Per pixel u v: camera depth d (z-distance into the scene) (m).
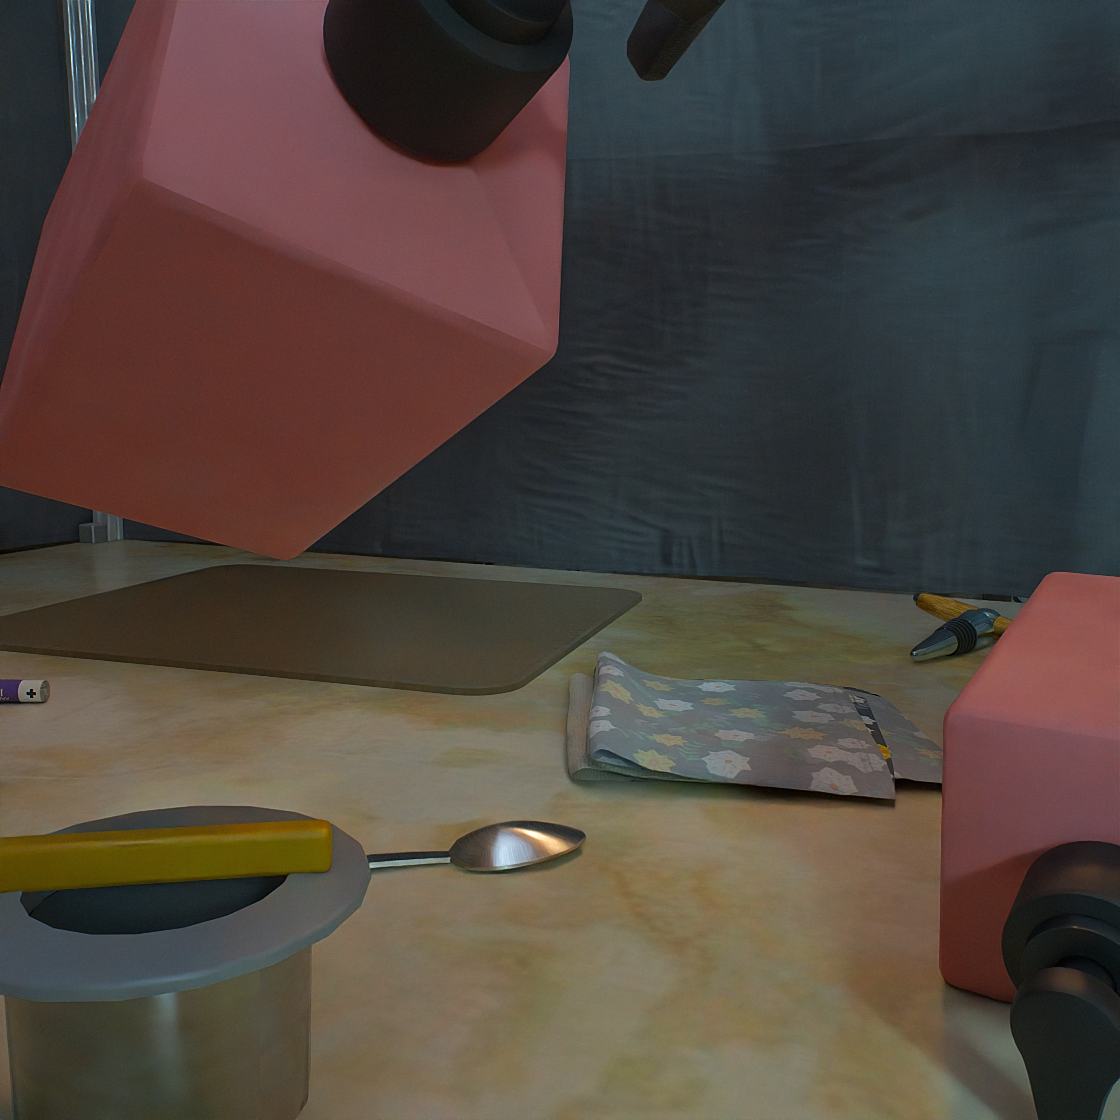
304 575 0.891
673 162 0.897
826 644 0.684
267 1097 0.222
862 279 0.856
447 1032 0.266
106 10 1.055
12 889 0.223
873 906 0.335
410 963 0.298
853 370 0.868
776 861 0.365
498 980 0.290
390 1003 0.278
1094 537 0.814
